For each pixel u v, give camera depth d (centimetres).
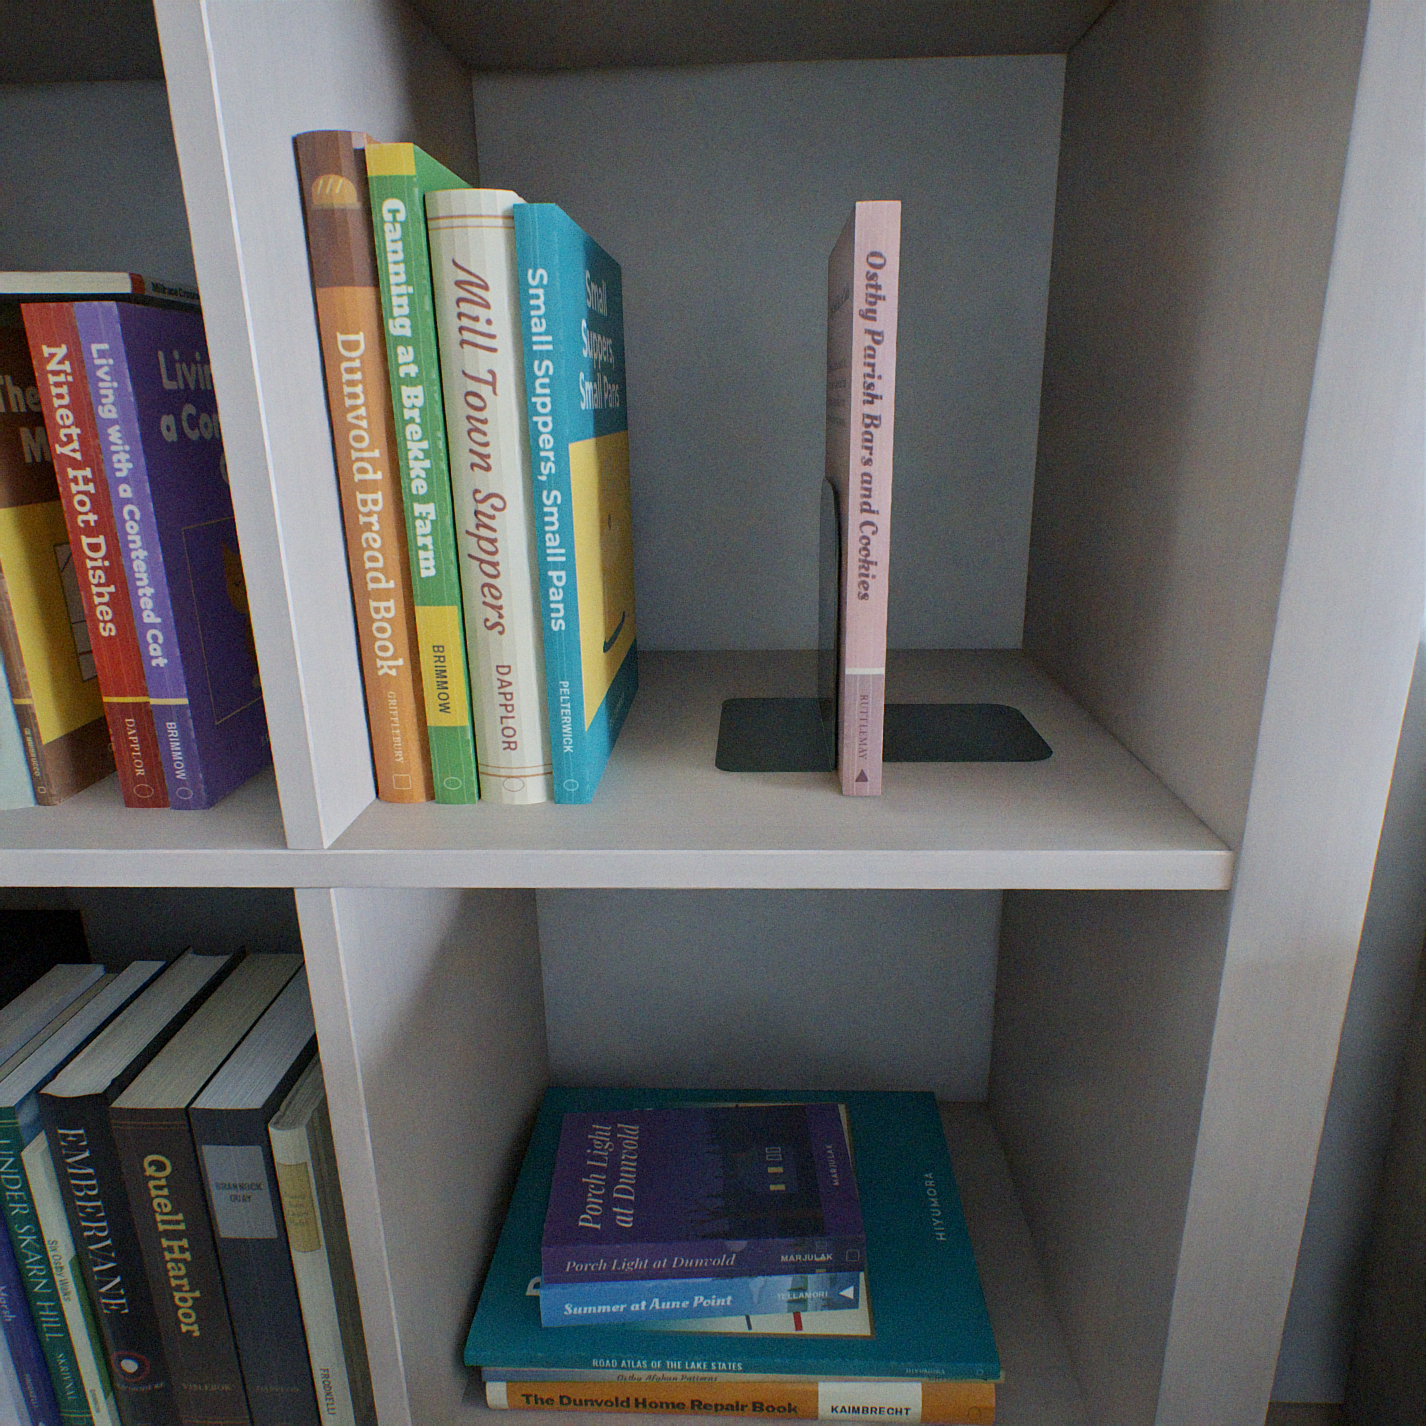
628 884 38.5
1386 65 29.3
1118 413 49.3
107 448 38.2
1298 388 32.8
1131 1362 48.0
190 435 41.4
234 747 44.8
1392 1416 74.7
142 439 38.2
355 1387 53.5
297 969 59.0
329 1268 50.3
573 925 77.1
